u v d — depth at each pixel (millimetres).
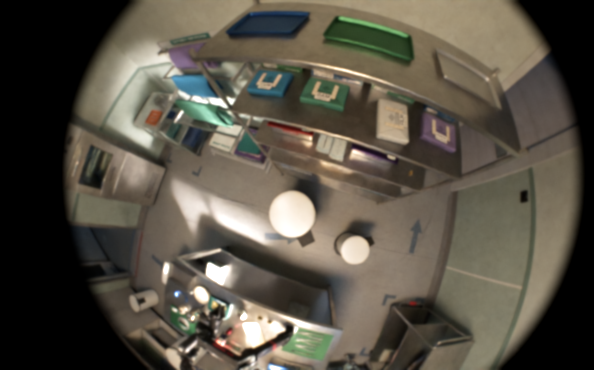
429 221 1826
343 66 355
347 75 365
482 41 366
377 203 1863
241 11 561
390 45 392
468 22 334
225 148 1774
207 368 893
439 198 1908
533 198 702
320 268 1673
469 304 967
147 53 823
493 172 1222
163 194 1821
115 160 993
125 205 1343
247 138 1757
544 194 599
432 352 641
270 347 542
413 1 371
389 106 681
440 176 1992
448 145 643
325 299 1405
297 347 729
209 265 1314
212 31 634
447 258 1599
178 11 494
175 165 1948
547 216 533
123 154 1092
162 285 1444
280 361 664
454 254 1513
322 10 460
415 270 1661
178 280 804
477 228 1304
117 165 1031
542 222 567
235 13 571
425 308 1401
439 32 444
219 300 779
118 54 682
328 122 696
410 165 1038
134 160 1283
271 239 1744
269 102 722
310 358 705
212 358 1087
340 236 1720
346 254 1323
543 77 543
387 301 1559
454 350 622
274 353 705
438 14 374
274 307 1360
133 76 1014
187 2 449
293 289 1427
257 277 1445
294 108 713
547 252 445
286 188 1906
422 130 667
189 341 442
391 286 1613
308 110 711
